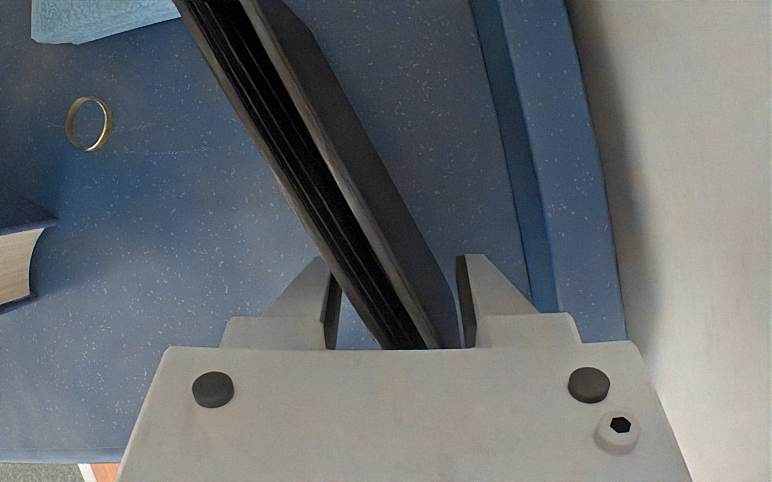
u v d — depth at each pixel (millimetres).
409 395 78
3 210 186
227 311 209
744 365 103
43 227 200
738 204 97
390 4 195
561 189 145
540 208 148
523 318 104
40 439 223
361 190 115
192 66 201
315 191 125
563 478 65
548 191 146
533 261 183
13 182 211
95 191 208
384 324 118
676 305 141
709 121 103
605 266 147
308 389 79
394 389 79
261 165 203
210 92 202
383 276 139
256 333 101
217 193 205
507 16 141
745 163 91
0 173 211
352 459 69
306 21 197
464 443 71
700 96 104
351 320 207
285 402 77
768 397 93
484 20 172
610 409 74
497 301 114
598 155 144
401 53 196
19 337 218
